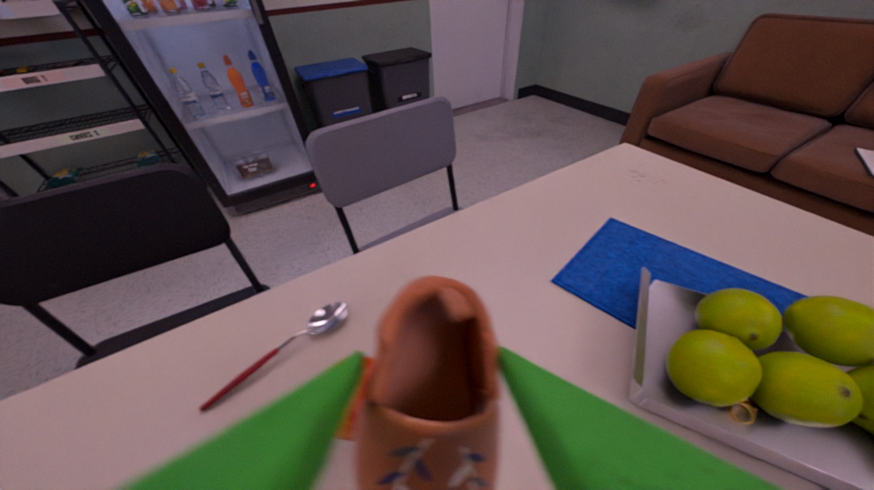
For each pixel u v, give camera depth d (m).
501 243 0.494
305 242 1.663
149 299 1.418
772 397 0.269
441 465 0.103
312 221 1.798
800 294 0.392
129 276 1.534
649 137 1.731
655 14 2.100
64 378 0.359
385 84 2.062
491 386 0.119
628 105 2.485
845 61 1.375
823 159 1.222
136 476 0.285
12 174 1.641
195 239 0.689
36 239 0.567
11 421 0.326
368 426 0.111
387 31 2.176
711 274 0.422
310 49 2.003
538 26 2.793
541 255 0.470
